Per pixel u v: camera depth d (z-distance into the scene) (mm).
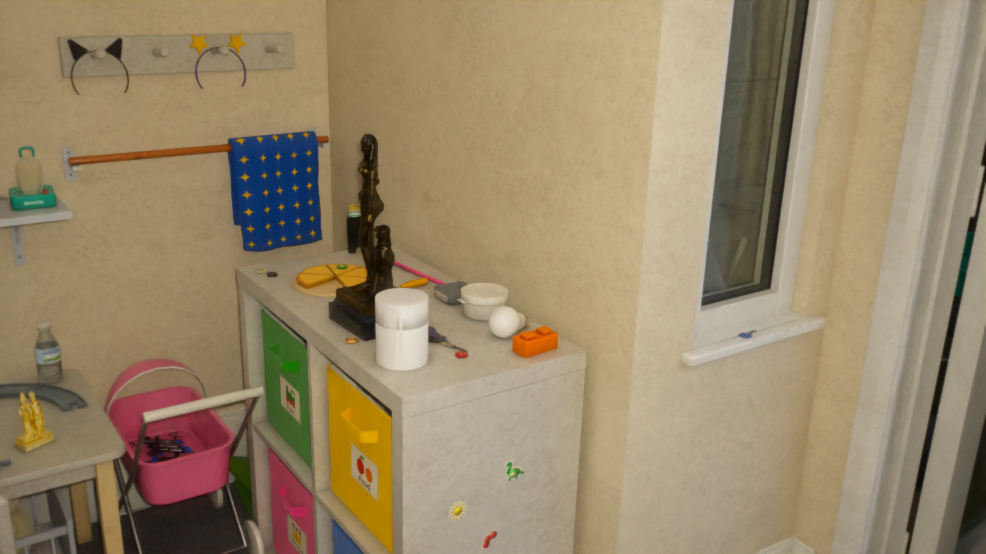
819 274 1914
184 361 2517
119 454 1948
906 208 1762
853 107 1817
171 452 2361
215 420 2300
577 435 1787
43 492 2383
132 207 2321
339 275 2042
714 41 1551
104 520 1997
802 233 1899
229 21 2324
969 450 2006
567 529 1850
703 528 1941
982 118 1757
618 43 1563
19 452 1925
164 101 2291
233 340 2580
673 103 1539
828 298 1957
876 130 1806
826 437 2025
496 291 1876
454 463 1629
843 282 1924
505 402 1656
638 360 1674
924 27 1675
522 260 1899
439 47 2027
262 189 2387
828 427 2016
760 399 1923
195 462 2144
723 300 1852
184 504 2579
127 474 2498
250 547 2320
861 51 1781
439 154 2100
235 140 2338
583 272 1741
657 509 1833
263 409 2219
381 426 1686
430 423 1572
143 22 2211
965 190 1797
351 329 1774
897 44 1741
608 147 1626
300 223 2477
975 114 1716
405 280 2070
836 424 1997
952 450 1971
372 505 1780
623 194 1614
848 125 1824
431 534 1646
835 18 1760
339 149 2529
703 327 1806
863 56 1789
